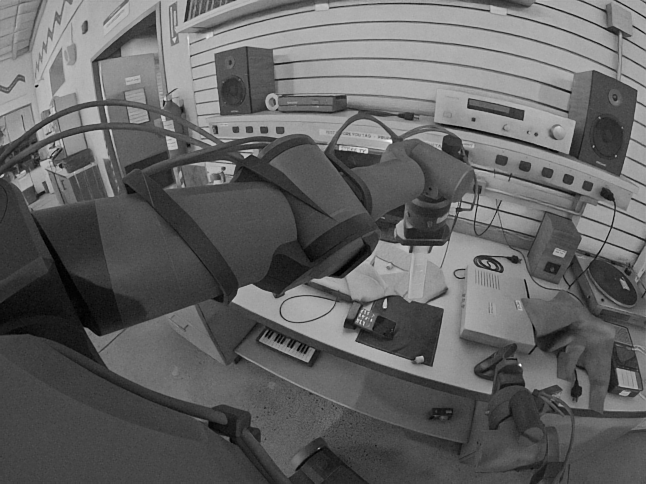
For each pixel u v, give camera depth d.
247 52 0.795
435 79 0.787
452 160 0.356
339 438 1.041
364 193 0.266
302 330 0.645
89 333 1.470
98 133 2.270
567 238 0.622
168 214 0.141
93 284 0.102
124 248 0.117
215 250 0.157
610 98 0.336
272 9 0.880
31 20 1.953
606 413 0.285
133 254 0.120
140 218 0.132
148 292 0.128
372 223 0.220
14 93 3.035
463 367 0.516
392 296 0.735
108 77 1.940
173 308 0.158
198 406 0.084
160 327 1.613
